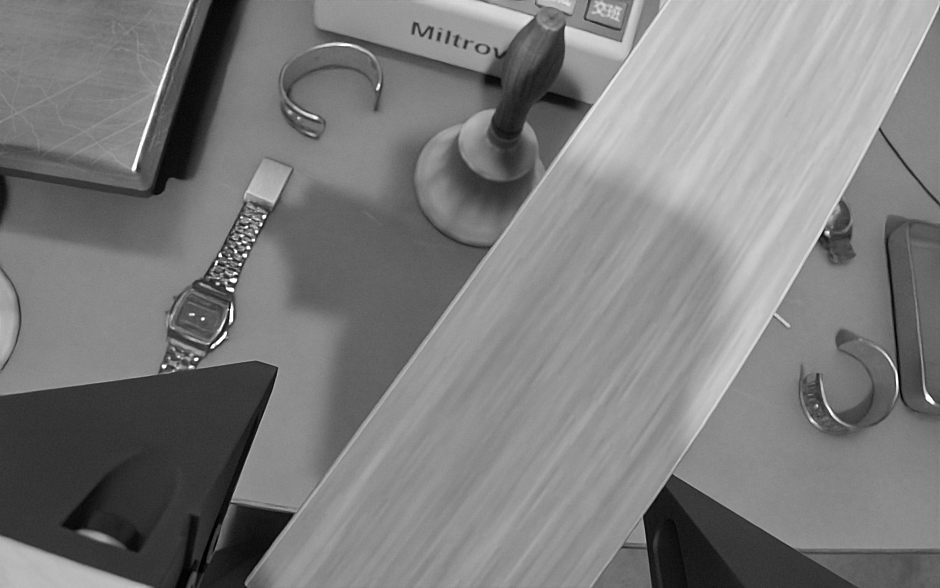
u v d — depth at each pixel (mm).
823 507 380
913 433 409
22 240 368
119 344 355
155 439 79
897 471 396
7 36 327
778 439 394
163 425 83
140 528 66
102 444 73
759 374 410
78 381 343
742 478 380
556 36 294
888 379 405
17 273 360
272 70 442
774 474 384
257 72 439
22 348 344
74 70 325
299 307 382
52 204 380
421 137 440
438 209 410
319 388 365
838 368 420
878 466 396
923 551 379
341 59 445
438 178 409
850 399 412
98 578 51
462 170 386
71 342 351
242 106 428
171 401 90
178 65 341
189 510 67
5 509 56
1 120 308
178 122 416
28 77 319
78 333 353
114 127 317
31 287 358
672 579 105
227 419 91
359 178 421
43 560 50
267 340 371
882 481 392
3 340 337
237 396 100
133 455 73
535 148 387
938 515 388
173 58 338
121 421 80
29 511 57
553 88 458
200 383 99
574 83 448
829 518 377
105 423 78
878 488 390
